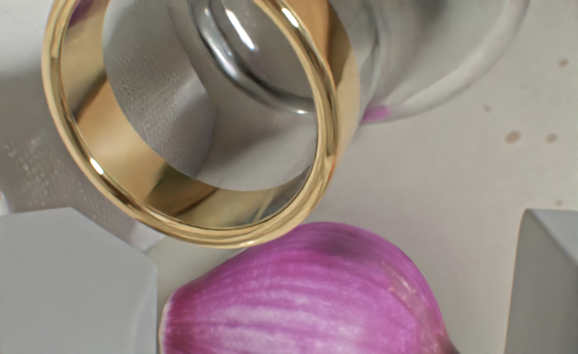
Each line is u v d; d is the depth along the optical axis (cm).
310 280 39.4
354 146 41.6
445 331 41.4
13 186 35.4
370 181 41.9
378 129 41.0
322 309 39.0
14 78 36.6
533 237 13.5
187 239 29.4
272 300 39.4
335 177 42.4
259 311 39.5
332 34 27.0
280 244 40.8
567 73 37.8
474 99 39.3
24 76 36.9
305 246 40.3
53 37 28.6
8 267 11.3
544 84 38.2
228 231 29.0
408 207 41.8
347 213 42.8
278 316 39.2
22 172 35.7
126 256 11.5
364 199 42.3
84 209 37.6
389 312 39.4
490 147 39.7
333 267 39.6
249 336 39.4
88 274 11.0
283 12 26.1
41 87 37.1
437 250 42.0
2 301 10.3
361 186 42.1
